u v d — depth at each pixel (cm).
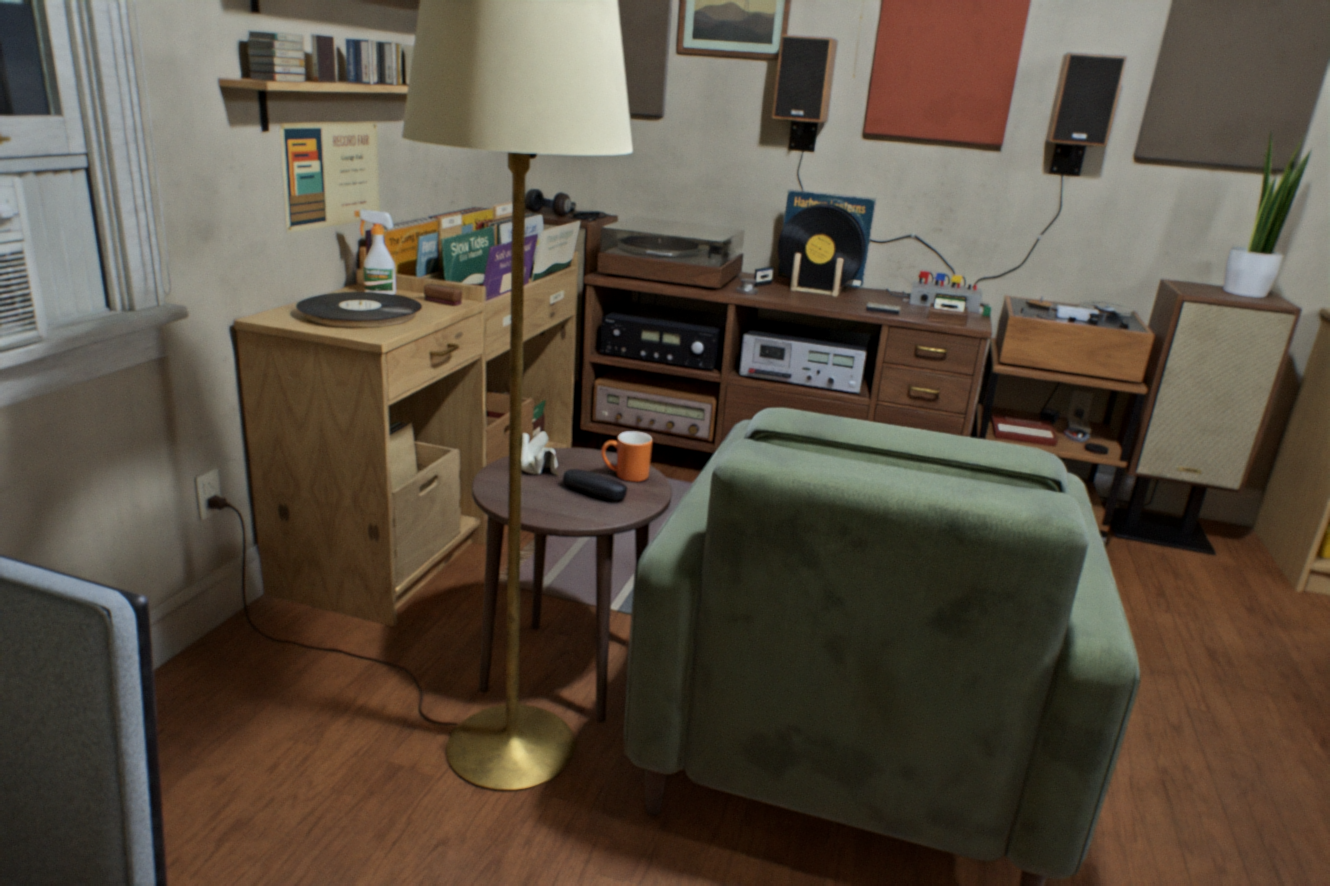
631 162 363.8
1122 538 322.4
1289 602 288.1
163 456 210.5
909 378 308.3
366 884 164.9
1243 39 290.0
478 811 183.0
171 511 215.7
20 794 92.1
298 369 221.9
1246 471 302.5
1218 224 312.7
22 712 88.9
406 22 271.1
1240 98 295.3
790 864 176.2
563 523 191.7
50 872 93.4
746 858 176.8
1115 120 311.3
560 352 331.7
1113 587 164.2
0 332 164.5
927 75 319.2
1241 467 300.7
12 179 159.3
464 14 134.8
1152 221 318.1
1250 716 230.9
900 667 152.0
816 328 338.8
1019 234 331.7
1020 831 156.5
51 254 181.2
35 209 175.4
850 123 335.8
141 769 89.1
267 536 242.8
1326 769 213.9
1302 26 284.6
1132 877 179.3
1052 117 305.1
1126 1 299.4
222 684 213.8
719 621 159.4
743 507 150.9
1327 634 271.4
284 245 237.2
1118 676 142.1
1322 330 309.8
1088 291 331.4
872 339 359.5
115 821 89.2
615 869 172.0
